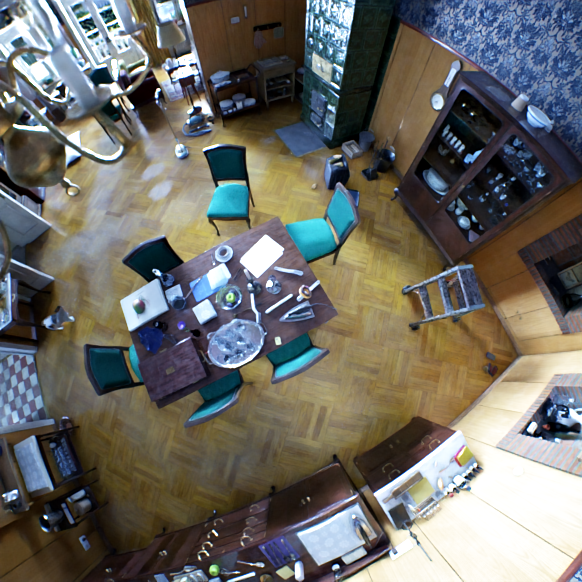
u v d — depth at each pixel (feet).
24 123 9.206
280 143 10.859
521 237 6.246
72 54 9.189
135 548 5.656
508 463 4.074
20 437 5.091
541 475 3.109
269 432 7.336
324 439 7.294
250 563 3.732
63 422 6.937
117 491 6.345
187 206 9.721
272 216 9.590
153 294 5.874
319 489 5.408
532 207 4.499
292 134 11.072
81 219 9.607
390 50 6.533
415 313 8.560
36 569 2.878
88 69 10.601
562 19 2.081
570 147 3.610
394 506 4.432
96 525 5.694
